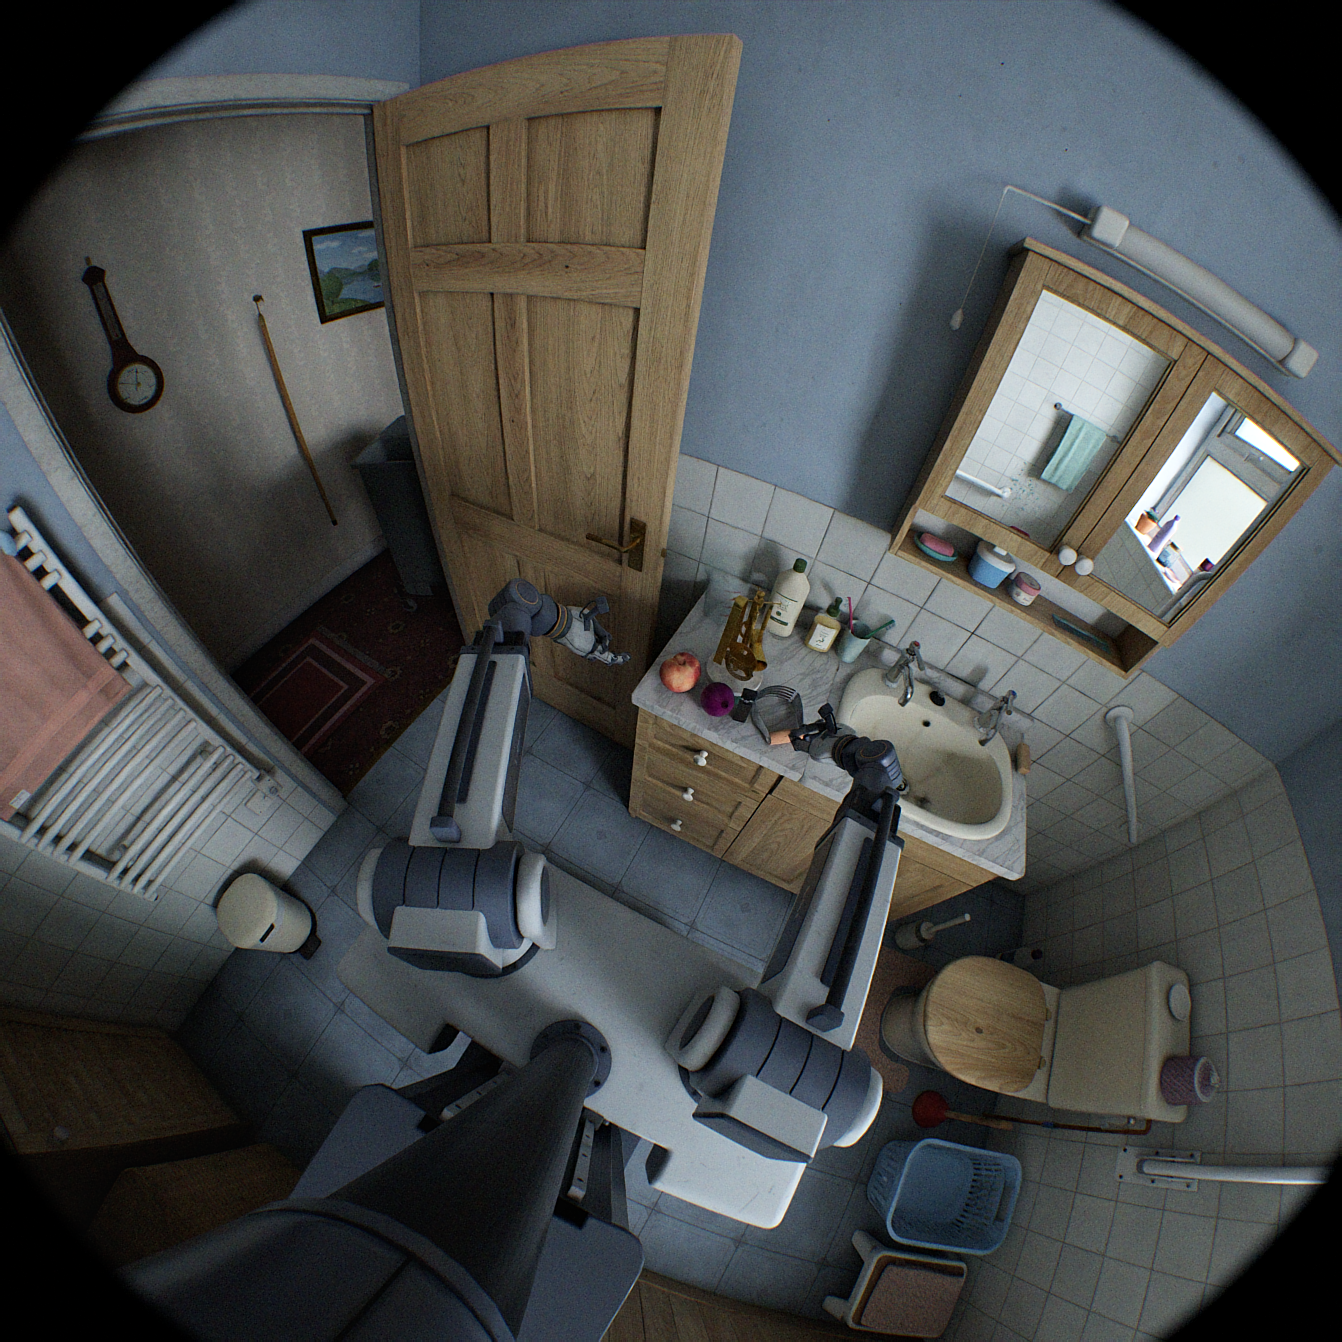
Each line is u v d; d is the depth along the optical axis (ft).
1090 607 2.693
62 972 1.713
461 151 1.818
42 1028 1.361
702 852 5.495
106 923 2.170
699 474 3.553
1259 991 1.694
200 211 2.398
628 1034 1.420
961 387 2.150
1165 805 3.317
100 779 1.888
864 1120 0.899
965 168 1.370
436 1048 1.337
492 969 1.163
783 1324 2.102
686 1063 1.026
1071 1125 2.548
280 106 1.167
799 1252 2.745
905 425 2.598
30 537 1.133
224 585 5.350
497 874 1.182
